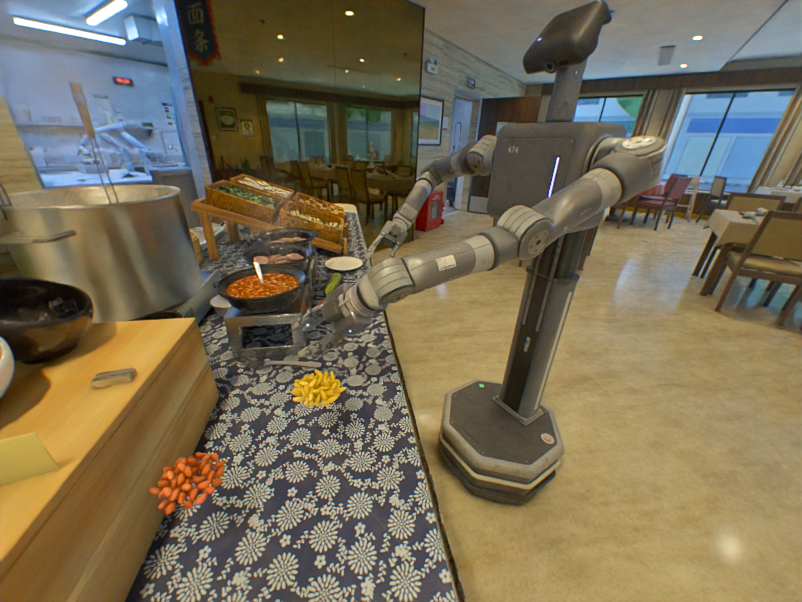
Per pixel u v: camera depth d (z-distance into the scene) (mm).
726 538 1180
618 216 6508
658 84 6350
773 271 2628
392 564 394
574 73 780
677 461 1471
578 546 1148
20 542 247
